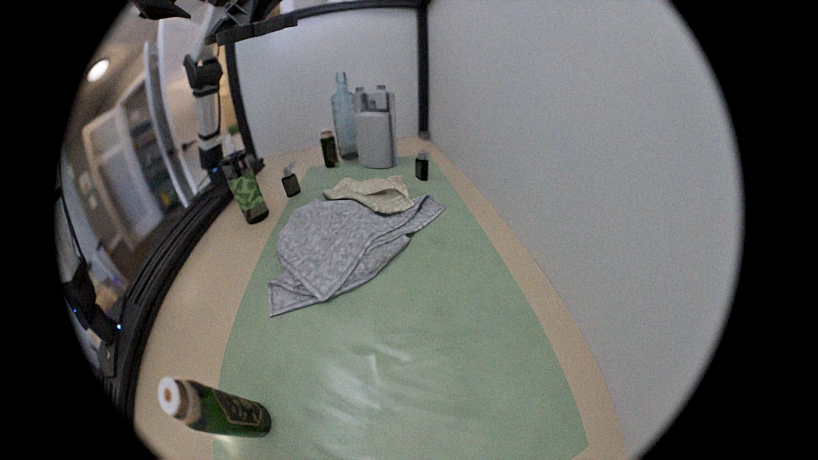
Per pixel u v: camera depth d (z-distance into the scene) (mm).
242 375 153
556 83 190
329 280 272
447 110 623
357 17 580
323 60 675
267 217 433
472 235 361
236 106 673
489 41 301
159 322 164
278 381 159
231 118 1906
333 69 708
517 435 100
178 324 179
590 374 127
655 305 76
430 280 287
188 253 312
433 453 102
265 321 224
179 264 276
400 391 163
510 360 177
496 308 239
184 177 1253
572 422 86
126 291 144
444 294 266
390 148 588
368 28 619
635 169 110
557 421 96
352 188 463
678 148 51
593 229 178
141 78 627
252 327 213
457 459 92
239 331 203
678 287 52
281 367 174
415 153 737
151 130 1486
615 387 87
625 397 62
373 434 122
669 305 58
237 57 558
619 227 138
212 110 375
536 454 71
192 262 300
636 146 103
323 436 114
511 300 245
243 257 324
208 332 188
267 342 198
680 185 56
